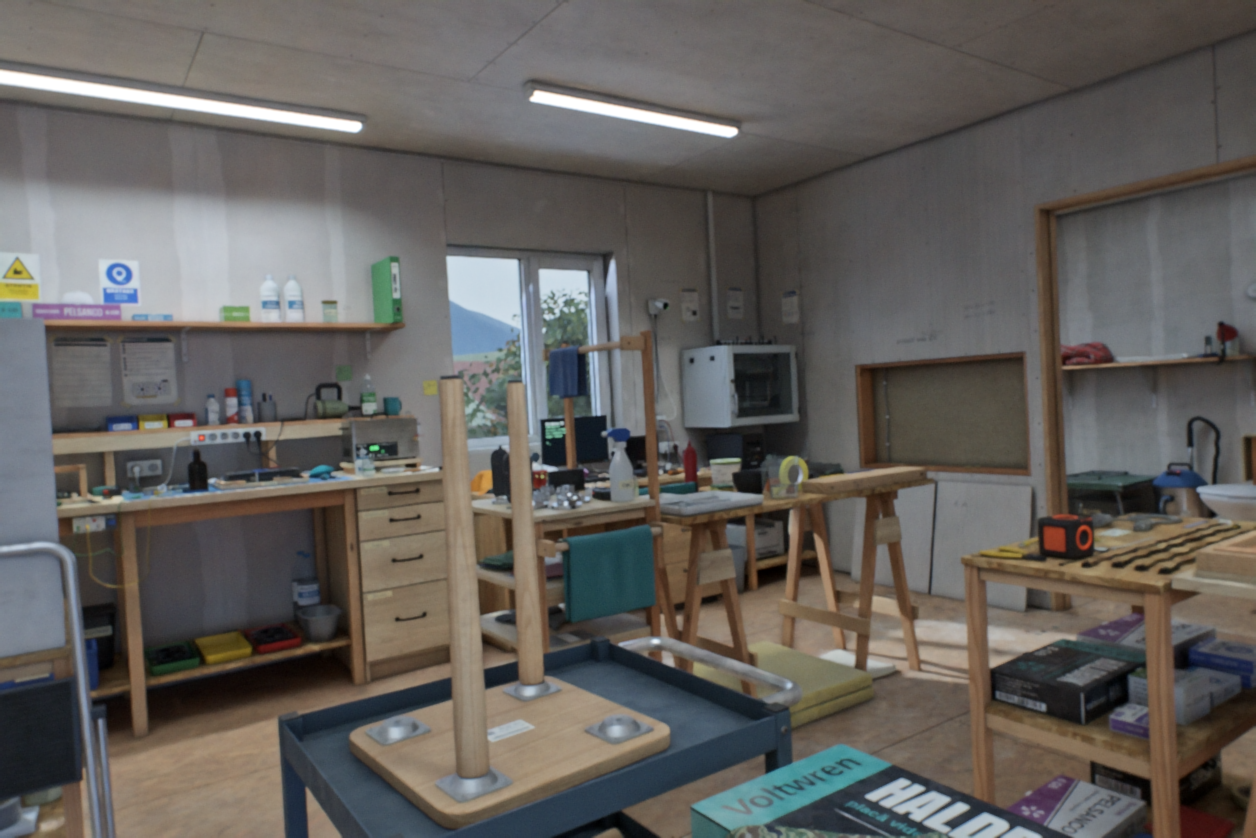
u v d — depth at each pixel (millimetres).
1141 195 6429
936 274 4646
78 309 3371
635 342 2620
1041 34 3308
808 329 5451
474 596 866
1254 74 3388
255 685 3684
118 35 2908
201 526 3813
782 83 3691
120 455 3636
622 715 1012
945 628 3997
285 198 4040
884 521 3285
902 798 791
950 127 4457
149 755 2968
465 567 860
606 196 5105
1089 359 6595
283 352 4025
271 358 3994
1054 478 4197
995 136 4316
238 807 2536
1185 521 2220
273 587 3985
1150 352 6516
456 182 4547
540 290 4952
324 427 3963
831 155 4875
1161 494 6120
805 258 5439
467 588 861
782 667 3257
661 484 4488
